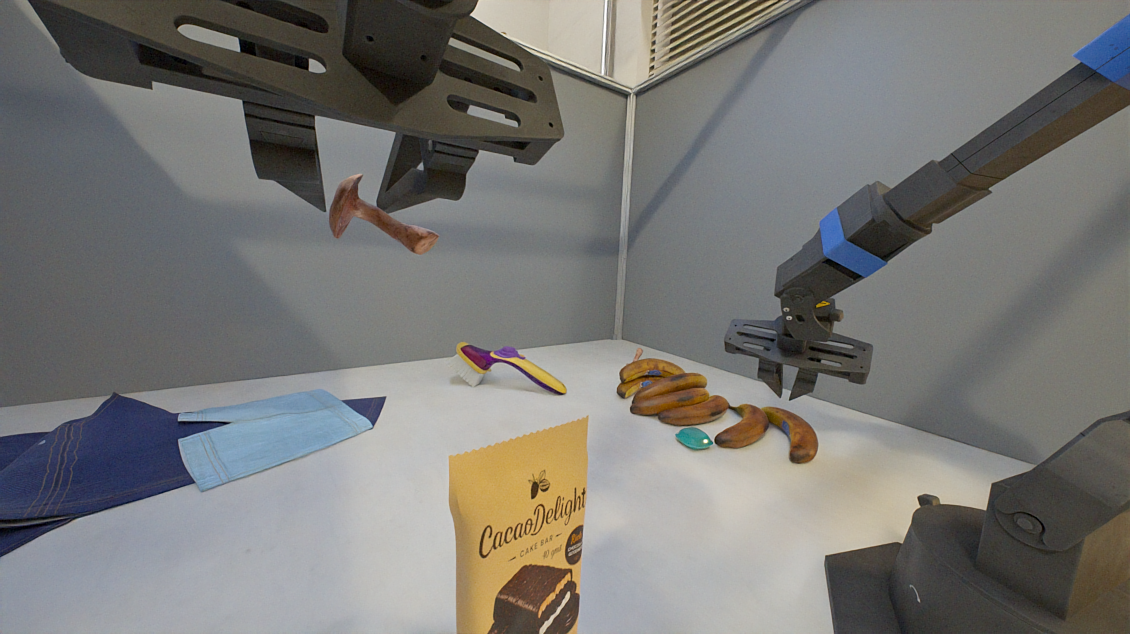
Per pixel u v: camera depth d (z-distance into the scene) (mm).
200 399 605
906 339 604
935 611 220
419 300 863
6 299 538
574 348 1065
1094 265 451
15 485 346
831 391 699
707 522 359
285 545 312
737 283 857
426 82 125
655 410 594
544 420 576
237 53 95
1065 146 466
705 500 393
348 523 340
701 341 948
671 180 1015
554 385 678
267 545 311
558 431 180
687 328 985
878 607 265
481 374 721
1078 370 463
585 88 1041
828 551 328
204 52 90
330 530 330
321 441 478
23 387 557
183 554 298
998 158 223
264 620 248
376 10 99
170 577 277
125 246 596
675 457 479
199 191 636
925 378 585
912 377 599
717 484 423
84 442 403
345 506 362
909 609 239
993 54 514
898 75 601
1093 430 183
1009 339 510
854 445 532
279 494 377
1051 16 472
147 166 599
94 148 566
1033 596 194
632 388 689
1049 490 185
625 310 1198
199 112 624
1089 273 454
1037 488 188
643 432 547
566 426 183
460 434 519
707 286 927
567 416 594
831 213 340
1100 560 191
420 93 125
